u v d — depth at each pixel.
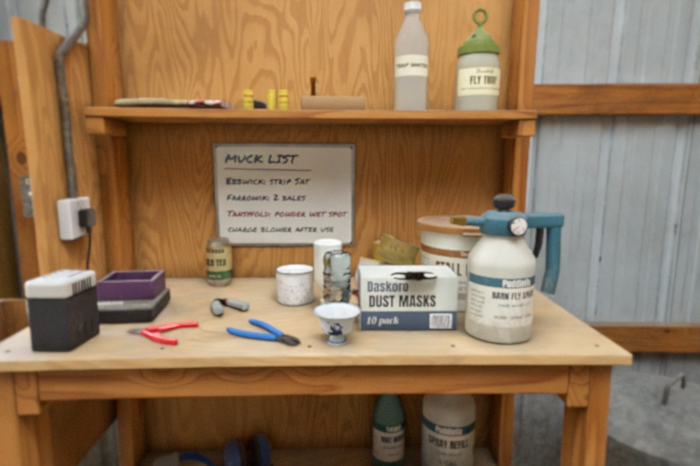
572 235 1.565
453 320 0.947
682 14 1.461
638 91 1.454
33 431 0.902
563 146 1.514
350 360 0.835
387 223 1.343
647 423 1.099
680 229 1.567
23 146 1.395
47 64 1.009
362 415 1.433
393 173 1.321
